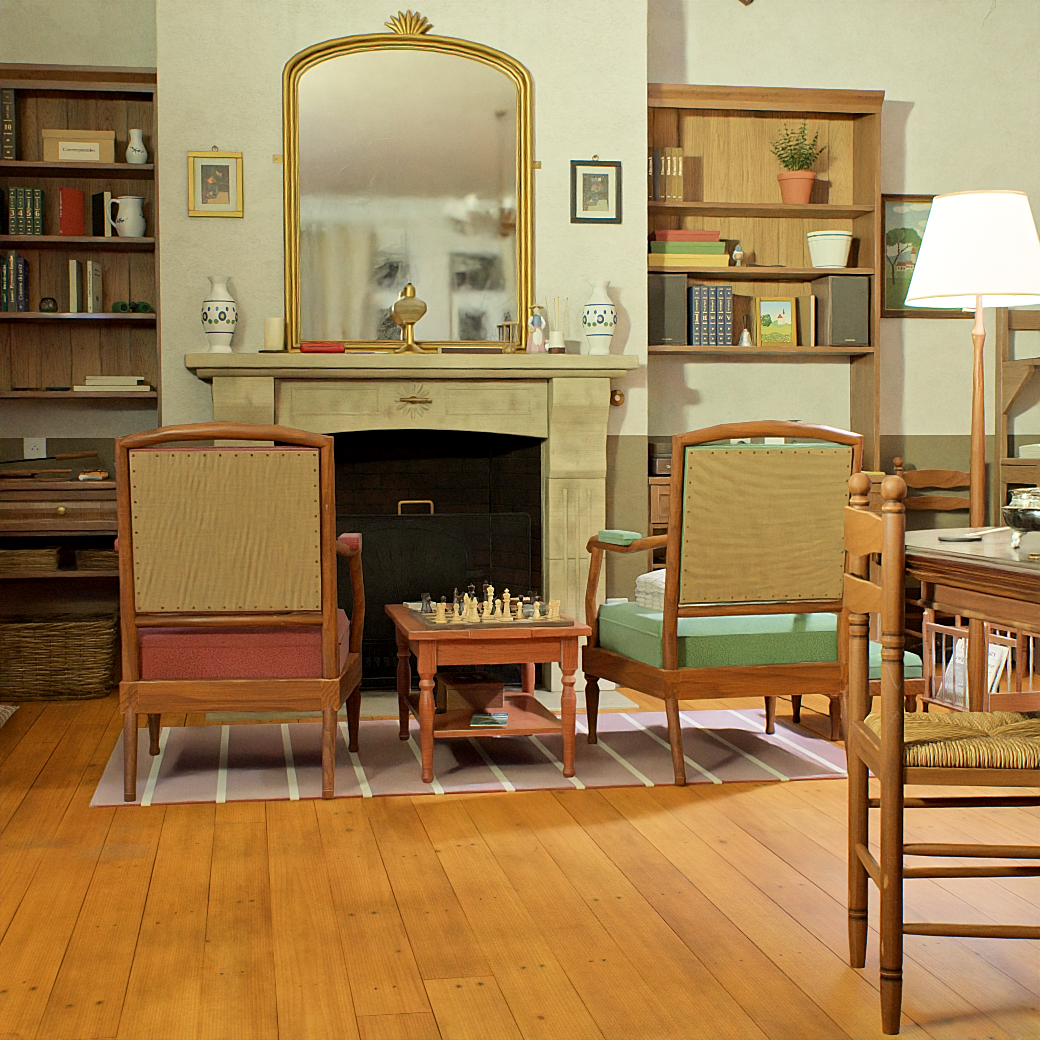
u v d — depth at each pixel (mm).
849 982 2864
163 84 6002
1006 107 6998
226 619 4375
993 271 4708
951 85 6954
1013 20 6986
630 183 6294
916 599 7013
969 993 2804
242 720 5646
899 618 2574
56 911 3326
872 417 6705
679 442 4455
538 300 6256
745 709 5787
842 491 4605
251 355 5852
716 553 4539
